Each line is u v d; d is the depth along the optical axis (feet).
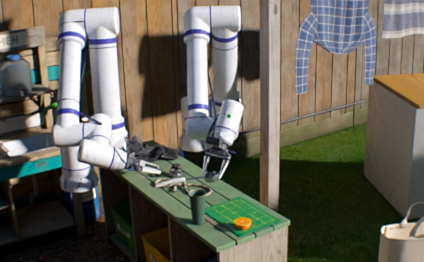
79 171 9.020
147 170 7.874
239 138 15.259
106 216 11.092
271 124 10.232
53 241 11.410
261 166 10.643
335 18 10.645
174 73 13.611
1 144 11.053
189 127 8.775
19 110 11.546
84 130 7.842
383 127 12.785
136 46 12.837
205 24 9.254
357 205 12.657
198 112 8.840
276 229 7.927
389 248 9.311
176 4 13.125
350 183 13.778
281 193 13.362
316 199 13.028
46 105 11.736
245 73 14.782
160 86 13.465
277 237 8.017
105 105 8.819
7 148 10.966
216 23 9.258
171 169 9.559
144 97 13.322
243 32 14.407
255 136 15.558
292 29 15.319
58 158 10.766
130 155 7.829
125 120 13.196
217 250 7.405
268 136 10.278
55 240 11.450
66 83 8.111
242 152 15.415
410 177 11.567
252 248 7.793
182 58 13.577
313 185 13.733
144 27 12.845
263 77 10.041
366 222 11.852
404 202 11.891
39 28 11.169
